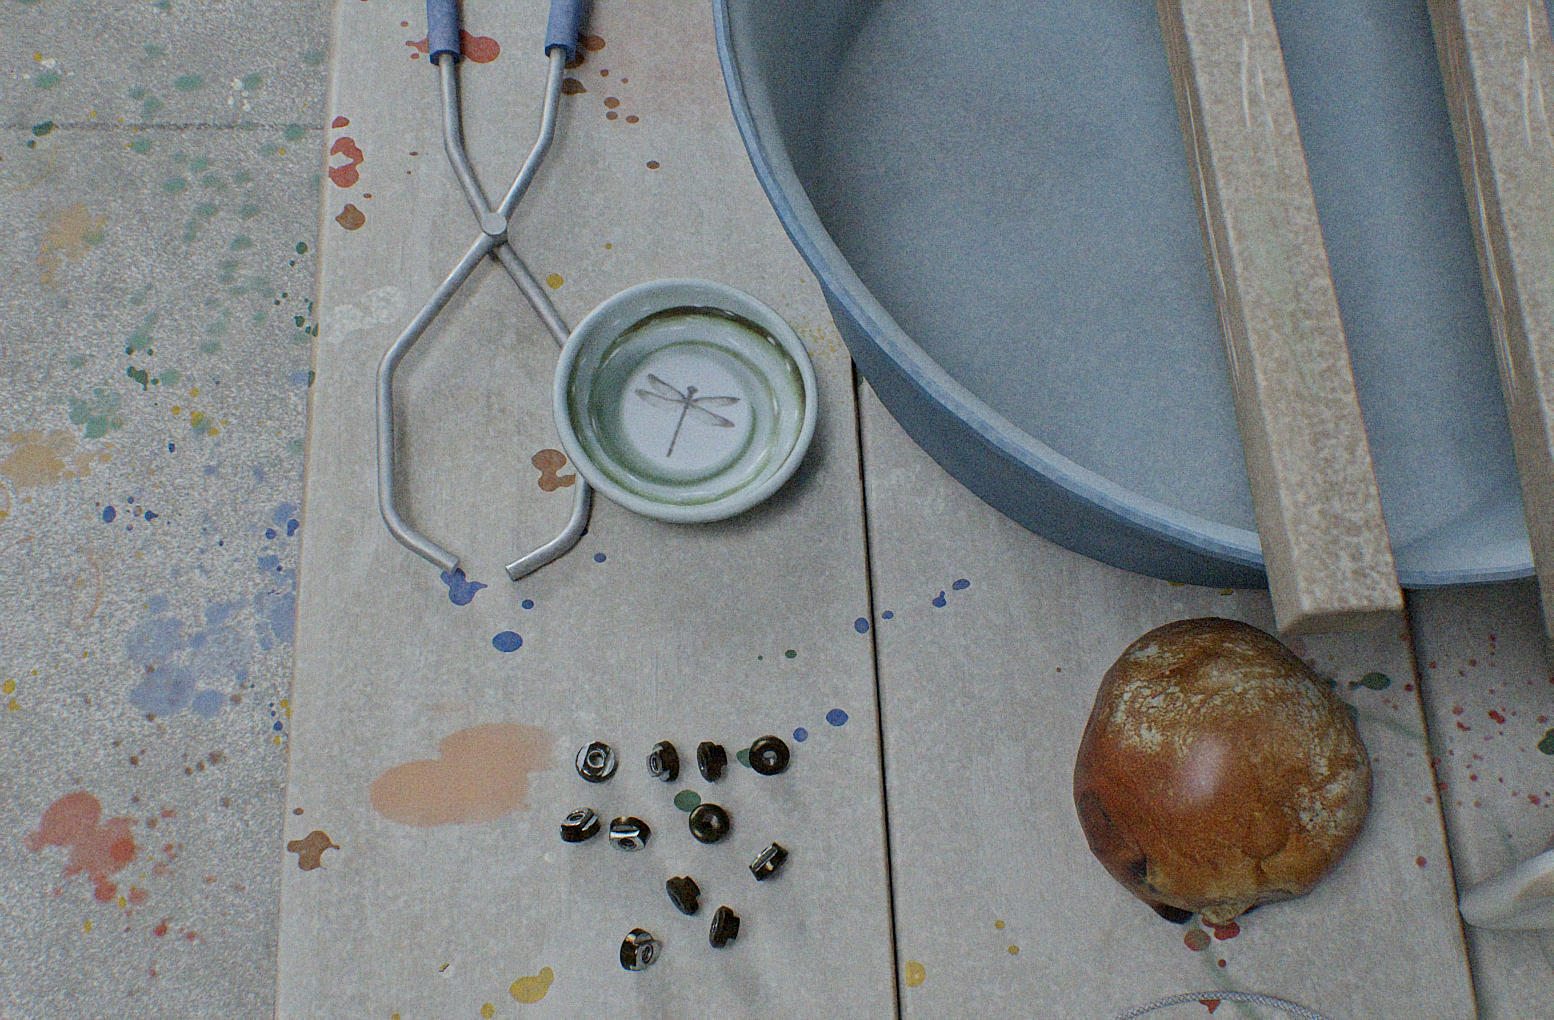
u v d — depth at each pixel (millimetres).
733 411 654
